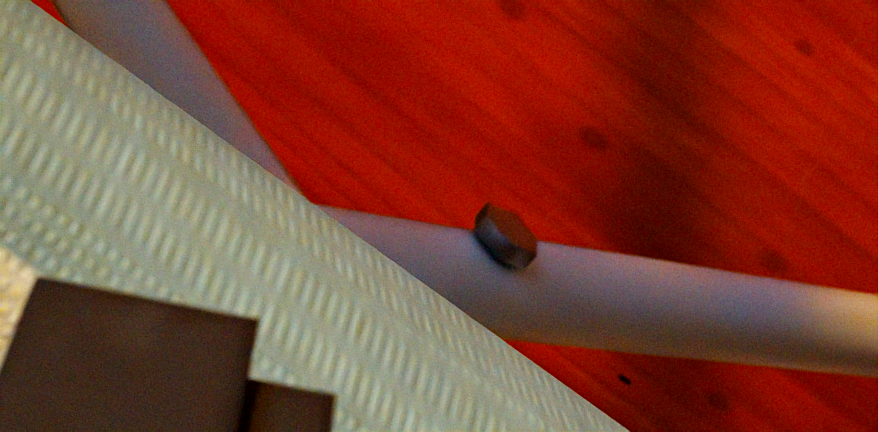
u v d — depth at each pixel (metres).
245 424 0.055
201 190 0.156
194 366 0.054
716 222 1.088
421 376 0.158
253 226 0.157
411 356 0.159
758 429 1.129
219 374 0.054
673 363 1.117
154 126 0.160
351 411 0.152
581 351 1.116
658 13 1.049
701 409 1.126
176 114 0.166
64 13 0.591
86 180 0.150
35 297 0.056
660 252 1.095
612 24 1.052
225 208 0.156
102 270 0.147
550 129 1.072
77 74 0.158
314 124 1.076
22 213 0.146
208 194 0.156
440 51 1.060
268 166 0.558
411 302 0.166
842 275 1.096
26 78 0.152
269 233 0.158
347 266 0.163
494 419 0.160
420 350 0.160
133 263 0.148
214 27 1.059
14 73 0.152
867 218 1.084
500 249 0.516
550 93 1.066
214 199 0.156
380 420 0.153
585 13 1.050
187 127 0.165
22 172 0.147
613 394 1.124
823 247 1.091
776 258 1.094
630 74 1.061
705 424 1.129
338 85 1.068
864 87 1.059
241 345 0.056
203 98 0.566
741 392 1.122
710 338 0.592
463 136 1.075
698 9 1.048
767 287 0.616
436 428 0.156
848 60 1.055
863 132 1.068
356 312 0.158
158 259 0.149
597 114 1.069
